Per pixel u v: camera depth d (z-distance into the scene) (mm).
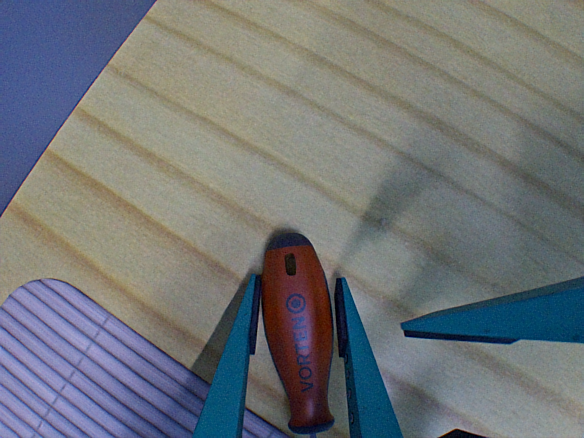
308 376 165
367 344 151
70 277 197
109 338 189
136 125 209
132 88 212
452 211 198
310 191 201
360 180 201
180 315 193
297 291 168
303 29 215
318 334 167
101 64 211
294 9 217
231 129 207
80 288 196
